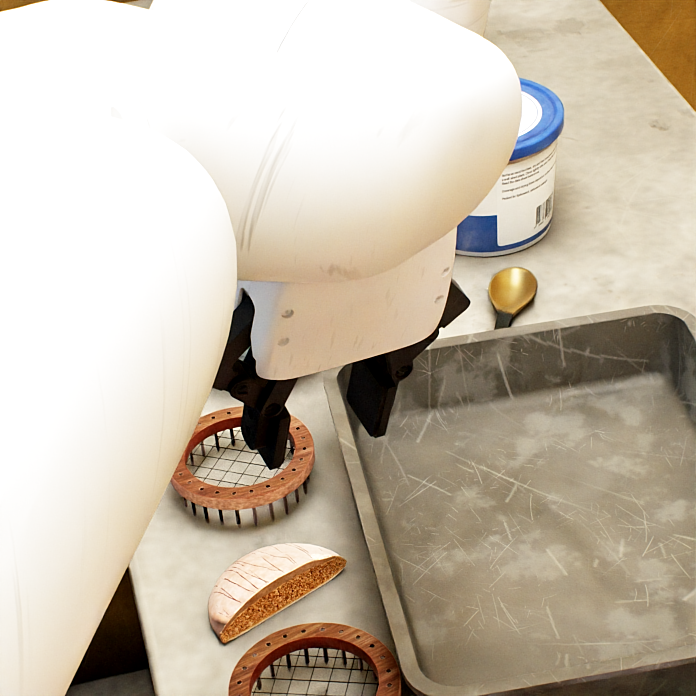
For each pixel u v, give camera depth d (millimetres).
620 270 1279
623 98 1479
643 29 1856
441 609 1014
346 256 589
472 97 608
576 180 1381
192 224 417
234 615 1003
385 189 578
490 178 652
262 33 643
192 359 422
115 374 394
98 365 389
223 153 542
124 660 2180
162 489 430
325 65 636
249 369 867
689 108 1459
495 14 1619
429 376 1144
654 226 1322
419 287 840
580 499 1080
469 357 1143
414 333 868
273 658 968
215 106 538
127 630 2154
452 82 597
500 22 1605
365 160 568
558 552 1045
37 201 392
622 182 1374
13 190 394
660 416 1138
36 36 495
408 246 612
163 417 414
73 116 416
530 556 1044
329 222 571
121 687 2168
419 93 581
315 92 556
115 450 397
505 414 1151
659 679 928
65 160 399
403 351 888
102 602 414
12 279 384
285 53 641
